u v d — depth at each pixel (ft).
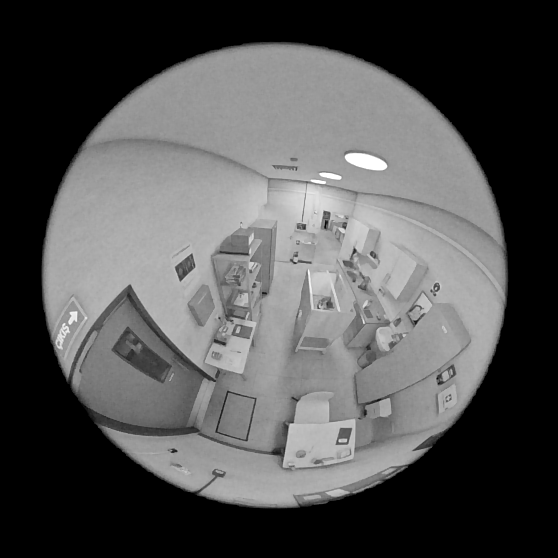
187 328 3.722
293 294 12.189
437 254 3.075
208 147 2.537
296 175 8.705
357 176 4.727
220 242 5.499
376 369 4.331
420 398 1.738
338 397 5.035
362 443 1.778
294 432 2.532
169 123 0.803
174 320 3.109
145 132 0.667
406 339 3.241
